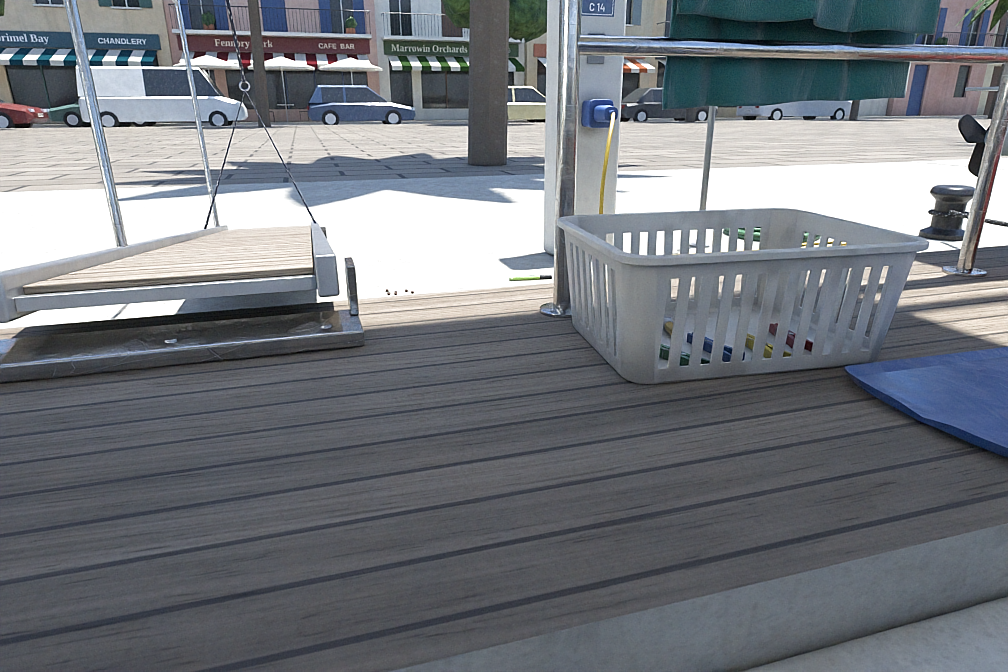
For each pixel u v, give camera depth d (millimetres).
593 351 703
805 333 626
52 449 504
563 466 477
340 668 306
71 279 748
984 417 535
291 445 509
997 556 418
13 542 396
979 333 753
